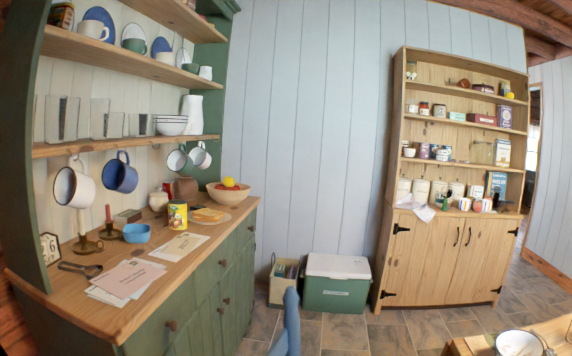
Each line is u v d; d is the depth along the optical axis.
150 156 1.345
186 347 0.787
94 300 0.530
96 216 0.961
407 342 1.619
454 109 2.071
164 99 1.416
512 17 1.762
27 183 0.445
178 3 1.005
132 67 0.951
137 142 0.903
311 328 1.820
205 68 1.526
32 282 0.484
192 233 1.058
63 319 0.480
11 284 0.529
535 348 0.459
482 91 1.829
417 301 1.934
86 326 0.447
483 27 1.947
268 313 1.976
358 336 1.726
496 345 0.503
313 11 2.128
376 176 2.225
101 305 0.521
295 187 2.311
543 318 1.515
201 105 1.526
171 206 1.064
